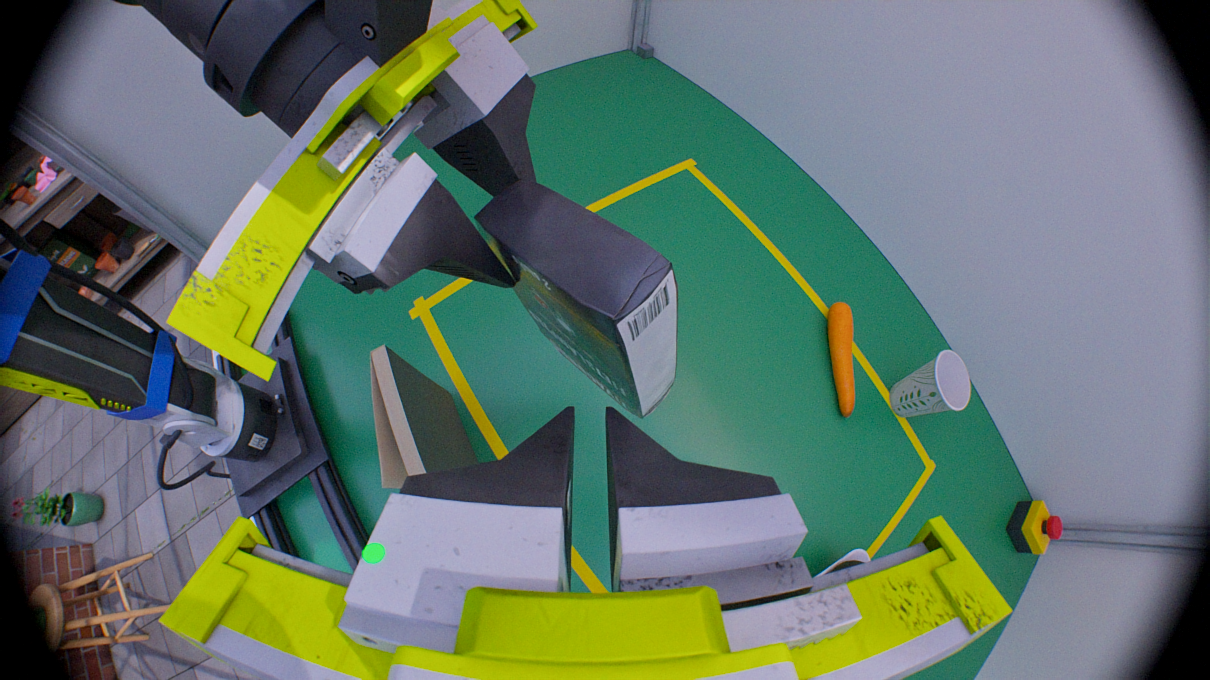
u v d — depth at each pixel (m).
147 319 0.165
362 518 0.362
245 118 0.340
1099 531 0.262
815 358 0.462
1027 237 0.285
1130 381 0.206
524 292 0.161
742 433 0.424
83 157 0.182
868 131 0.430
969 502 0.389
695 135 0.600
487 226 0.130
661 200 0.537
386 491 0.377
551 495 0.077
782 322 0.478
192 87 0.249
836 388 0.440
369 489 0.376
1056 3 0.133
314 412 0.397
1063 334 0.279
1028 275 0.304
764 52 0.488
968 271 0.395
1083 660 0.177
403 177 0.094
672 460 0.092
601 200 0.531
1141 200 0.148
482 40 0.107
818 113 0.487
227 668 0.759
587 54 0.673
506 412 0.421
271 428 0.331
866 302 0.499
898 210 0.463
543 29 0.562
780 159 0.596
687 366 0.450
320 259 0.086
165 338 0.185
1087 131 0.168
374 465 0.387
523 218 0.128
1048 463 0.344
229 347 0.063
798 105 0.509
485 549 0.060
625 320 0.108
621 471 0.087
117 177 0.233
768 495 0.076
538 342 0.452
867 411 0.439
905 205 0.446
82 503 0.770
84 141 0.181
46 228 0.849
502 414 0.420
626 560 0.062
